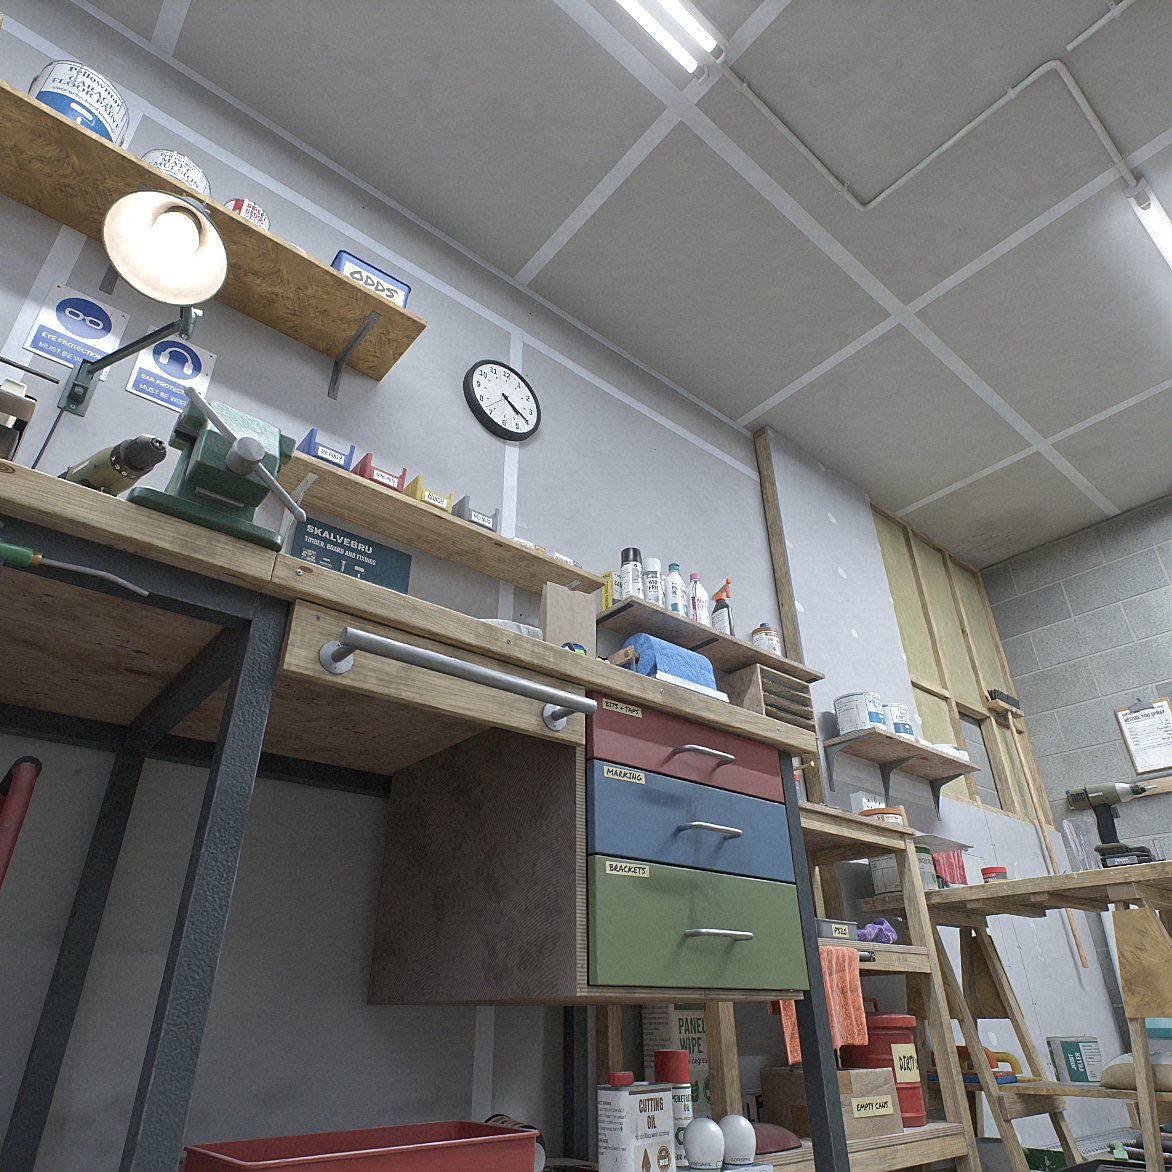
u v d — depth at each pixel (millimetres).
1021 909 2358
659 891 1158
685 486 2987
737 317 2939
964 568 4512
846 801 2731
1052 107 2269
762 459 3423
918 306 2899
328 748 1487
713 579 2867
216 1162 783
